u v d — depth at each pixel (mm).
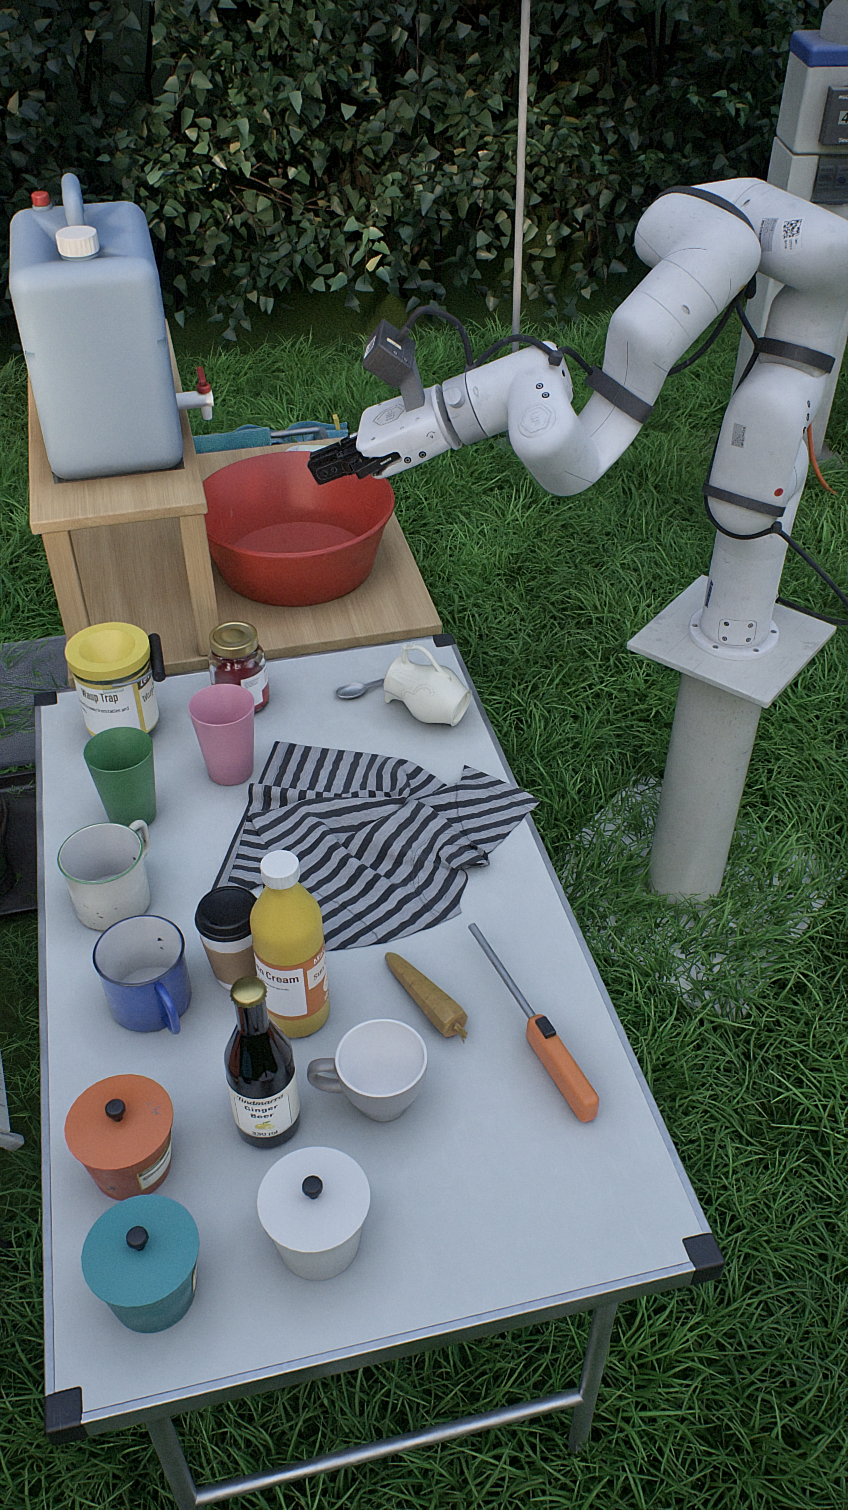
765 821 2202
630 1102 1165
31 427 1699
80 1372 984
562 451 1313
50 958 1293
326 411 3362
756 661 1728
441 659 1672
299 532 1940
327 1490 1438
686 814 1941
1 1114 1745
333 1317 1016
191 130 3480
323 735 1556
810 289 1367
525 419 1312
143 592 1825
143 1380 979
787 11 3641
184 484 1584
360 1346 998
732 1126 1774
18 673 2576
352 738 1552
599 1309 1212
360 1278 1040
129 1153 1043
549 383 1326
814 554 2832
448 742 1546
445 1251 1058
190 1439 1462
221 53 3404
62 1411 961
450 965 1286
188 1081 1183
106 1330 1008
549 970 1281
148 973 1274
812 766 2352
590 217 4172
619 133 4200
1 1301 1599
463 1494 1407
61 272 1420
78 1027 1229
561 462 1330
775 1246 1632
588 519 2967
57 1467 1398
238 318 3616
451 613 2729
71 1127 1061
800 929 2034
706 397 3434
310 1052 1207
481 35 6536
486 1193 1097
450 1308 1021
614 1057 1202
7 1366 1521
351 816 1419
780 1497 1400
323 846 1385
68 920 1331
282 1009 1185
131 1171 1050
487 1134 1140
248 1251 1058
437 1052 1207
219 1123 1149
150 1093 1085
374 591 1827
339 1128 1145
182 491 1571
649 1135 1140
